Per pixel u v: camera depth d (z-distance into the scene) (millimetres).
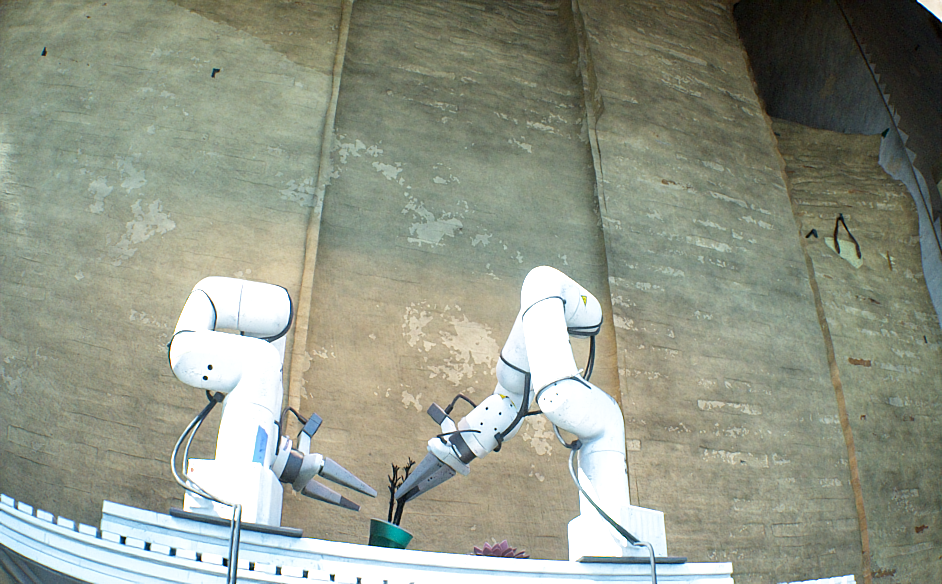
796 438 2339
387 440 1984
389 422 2011
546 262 2471
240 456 974
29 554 751
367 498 1884
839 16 4128
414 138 2552
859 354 2775
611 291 2395
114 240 1907
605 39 3086
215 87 2291
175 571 831
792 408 2398
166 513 1609
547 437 2141
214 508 895
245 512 895
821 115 4267
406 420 2029
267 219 2110
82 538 792
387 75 2690
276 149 2242
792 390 2437
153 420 1711
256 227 2082
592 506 1131
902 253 3273
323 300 2139
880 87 3721
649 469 2111
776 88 4785
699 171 2832
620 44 3105
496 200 2528
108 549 803
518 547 1945
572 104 2919
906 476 2537
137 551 815
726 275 2600
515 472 2055
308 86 2413
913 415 2726
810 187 3333
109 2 2326
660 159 2797
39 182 1896
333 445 1926
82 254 1846
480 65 2879
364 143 2472
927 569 2348
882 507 2426
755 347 2474
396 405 2044
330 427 1952
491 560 981
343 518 1834
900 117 3543
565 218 2589
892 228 3289
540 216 2555
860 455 2514
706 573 1072
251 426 1001
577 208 2632
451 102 2715
